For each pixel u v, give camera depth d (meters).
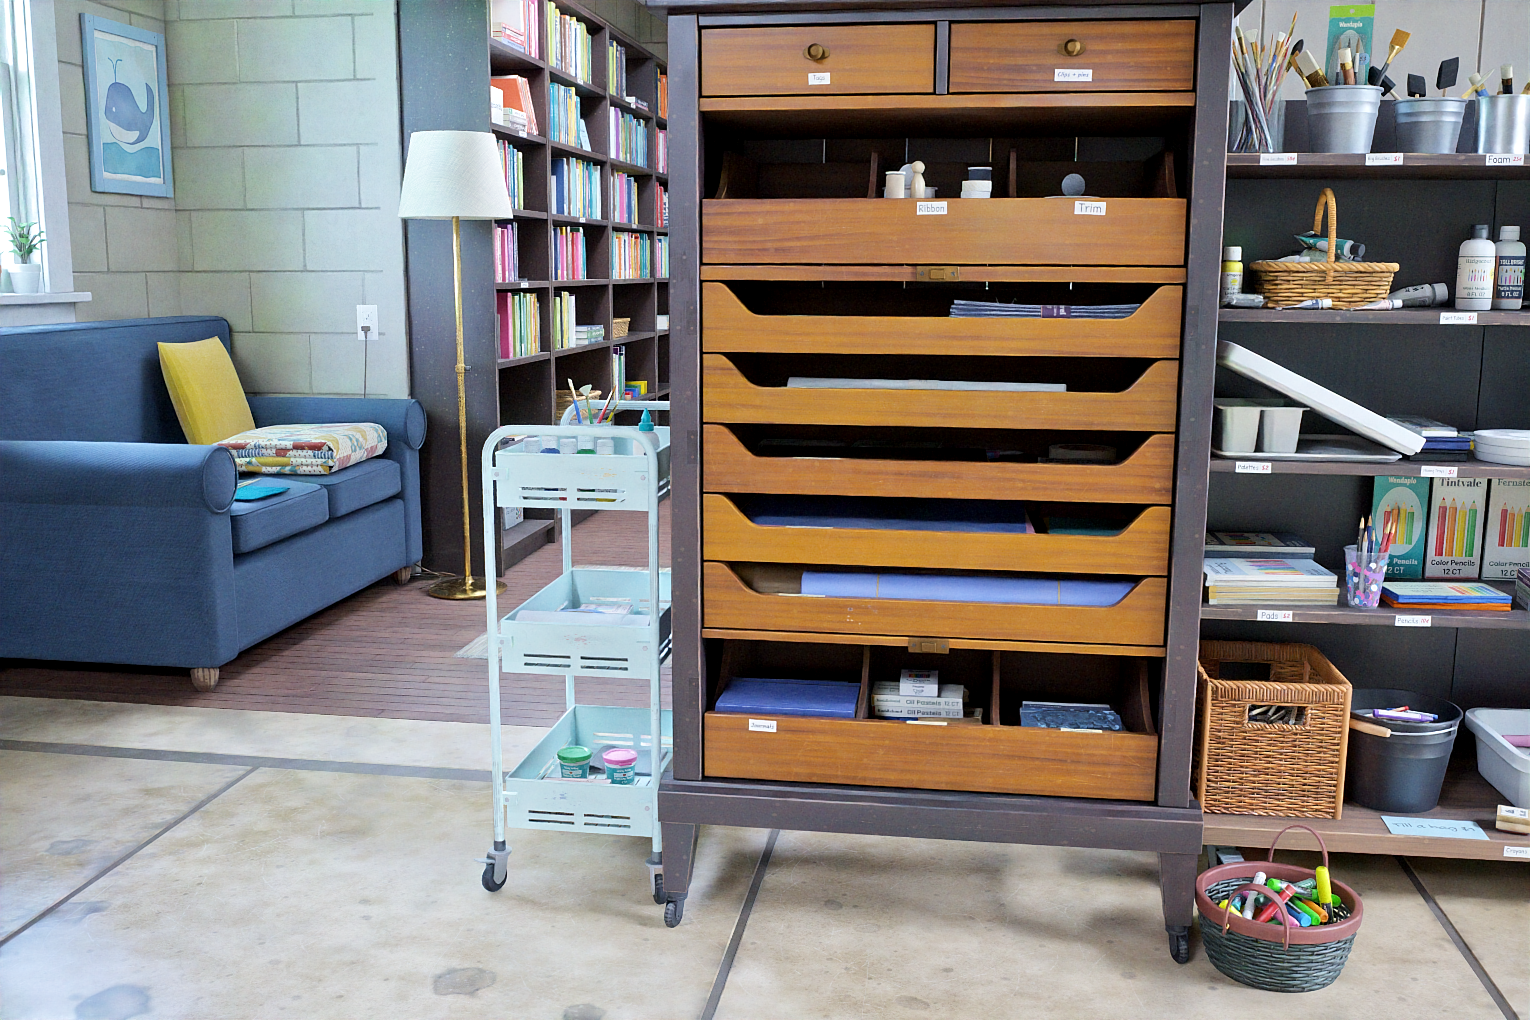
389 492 4.376
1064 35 1.930
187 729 3.174
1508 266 2.346
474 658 3.768
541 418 5.265
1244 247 2.567
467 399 4.660
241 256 4.673
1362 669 2.667
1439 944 2.167
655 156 6.775
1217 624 2.695
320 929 2.215
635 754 2.542
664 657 2.378
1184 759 2.069
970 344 2.023
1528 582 2.323
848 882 2.398
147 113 4.481
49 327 3.760
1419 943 2.171
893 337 2.038
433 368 4.660
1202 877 2.152
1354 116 2.195
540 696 3.436
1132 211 1.957
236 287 4.695
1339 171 2.318
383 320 4.636
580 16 5.547
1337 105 2.198
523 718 3.268
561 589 2.630
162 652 3.407
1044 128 2.273
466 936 2.197
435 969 2.092
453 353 4.640
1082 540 2.048
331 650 3.840
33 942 2.159
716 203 2.043
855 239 2.022
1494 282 2.365
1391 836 2.257
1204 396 1.974
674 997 2.015
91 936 2.182
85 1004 1.978
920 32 1.958
